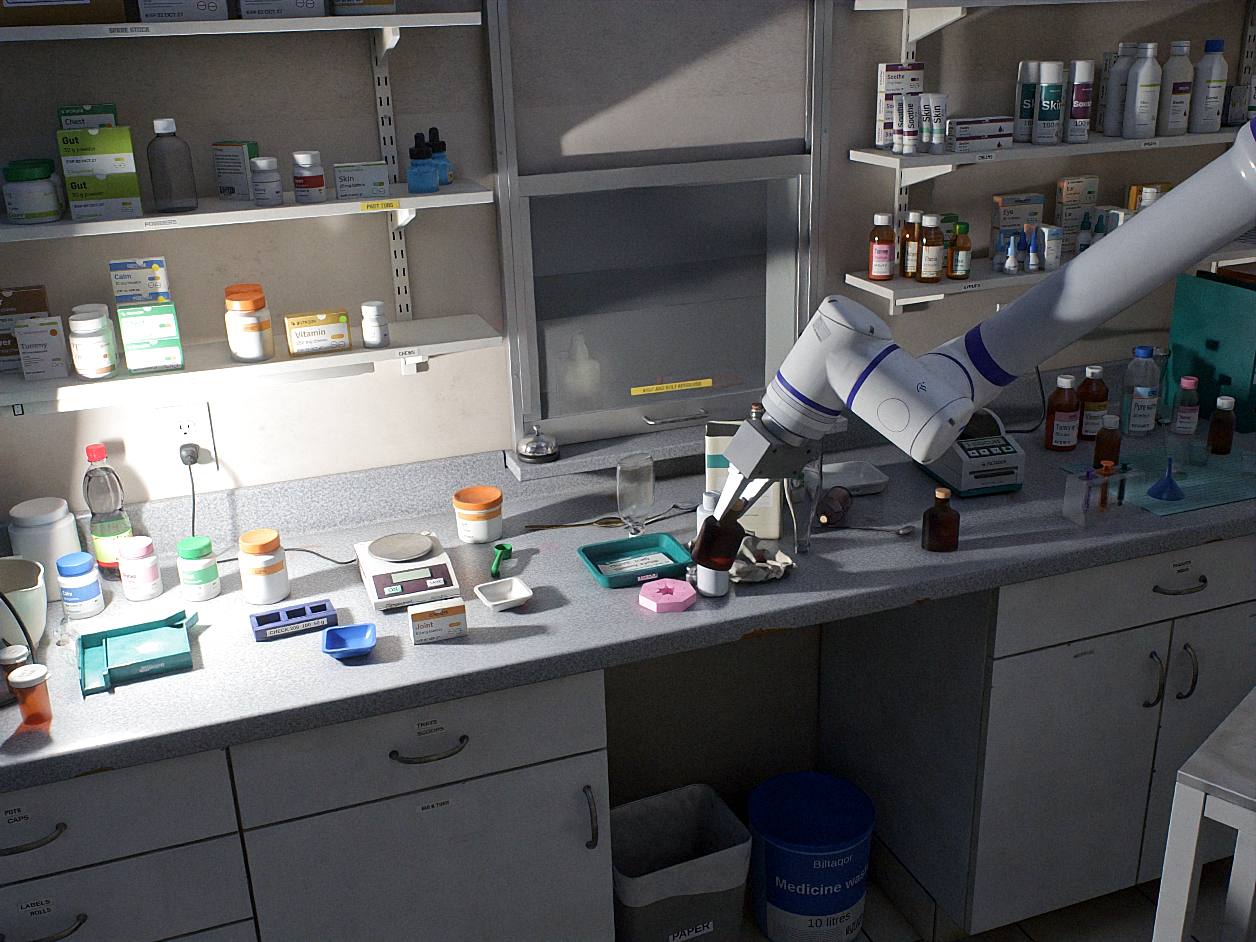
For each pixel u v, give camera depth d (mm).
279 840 1759
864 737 2610
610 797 2695
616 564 2052
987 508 2252
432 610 1822
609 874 1983
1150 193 2454
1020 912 2354
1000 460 2282
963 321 2608
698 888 2254
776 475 1654
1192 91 2435
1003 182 2531
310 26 1807
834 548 2108
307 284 2121
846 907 2424
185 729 1635
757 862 2455
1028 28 2436
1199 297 2644
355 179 1932
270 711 1670
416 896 1870
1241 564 2252
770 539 2152
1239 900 1834
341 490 2238
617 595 1965
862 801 2476
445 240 2178
